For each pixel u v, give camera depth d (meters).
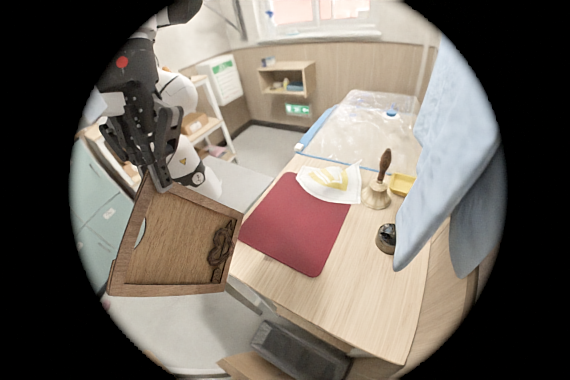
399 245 0.221
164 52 1.392
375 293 0.351
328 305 0.350
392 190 0.499
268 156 2.033
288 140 2.202
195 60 1.654
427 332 0.251
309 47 1.571
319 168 0.628
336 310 0.341
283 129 2.384
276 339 0.906
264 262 0.429
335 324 0.325
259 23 1.646
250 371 0.632
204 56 1.716
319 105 1.921
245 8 1.559
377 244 0.410
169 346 0.911
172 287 0.246
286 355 0.849
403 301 0.331
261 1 1.512
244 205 0.613
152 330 0.975
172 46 1.428
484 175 0.150
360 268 0.390
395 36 1.207
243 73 2.098
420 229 0.162
